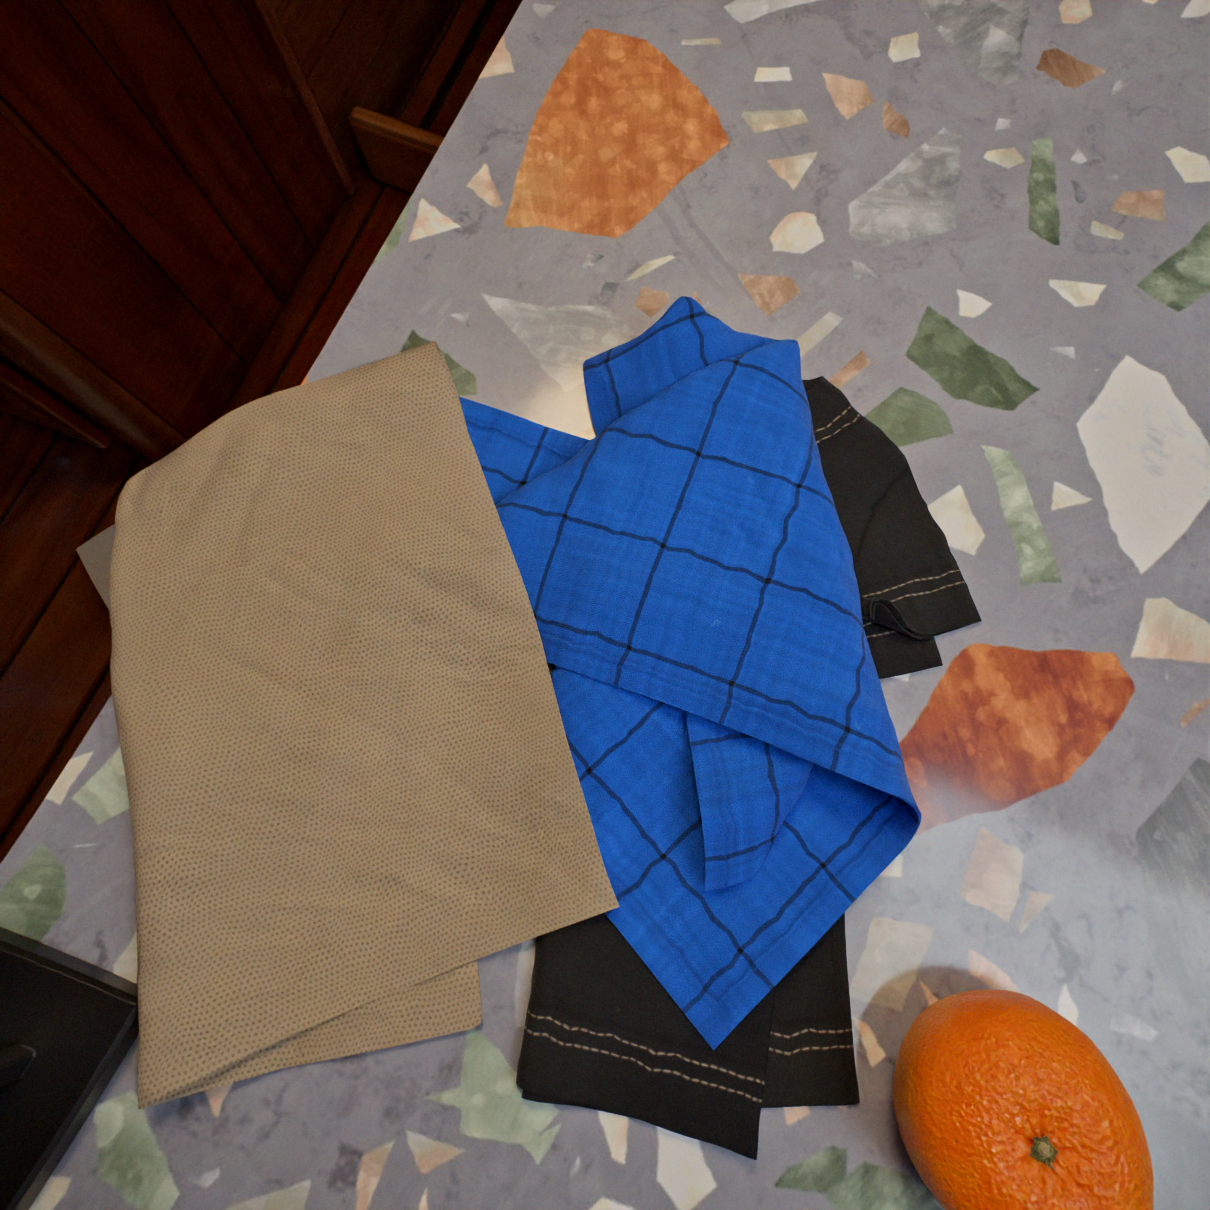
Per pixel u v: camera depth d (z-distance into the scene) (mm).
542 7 418
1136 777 324
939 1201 262
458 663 329
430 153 1194
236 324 1174
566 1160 292
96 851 318
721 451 331
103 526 1174
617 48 412
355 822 317
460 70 1340
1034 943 309
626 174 394
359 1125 295
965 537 348
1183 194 389
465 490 337
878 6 417
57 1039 292
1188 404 363
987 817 320
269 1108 297
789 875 309
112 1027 293
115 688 322
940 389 365
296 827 315
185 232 1032
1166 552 346
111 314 975
